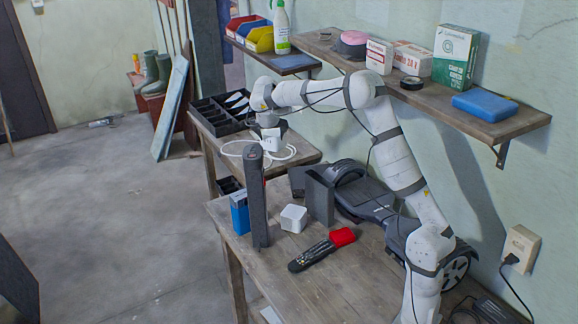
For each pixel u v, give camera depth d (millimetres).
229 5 3386
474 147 1297
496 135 991
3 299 2481
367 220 1636
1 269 2234
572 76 995
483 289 1405
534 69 1067
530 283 1268
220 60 3462
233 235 1652
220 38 3439
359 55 1395
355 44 1400
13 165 3652
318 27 1814
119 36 4077
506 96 1102
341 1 1633
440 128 1392
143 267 2651
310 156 2061
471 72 1165
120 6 3971
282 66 1827
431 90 1201
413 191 1117
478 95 1095
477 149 1290
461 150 1344
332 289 1424
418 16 1334
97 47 4026
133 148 3821
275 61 1871
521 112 1078
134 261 2695
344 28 1665
